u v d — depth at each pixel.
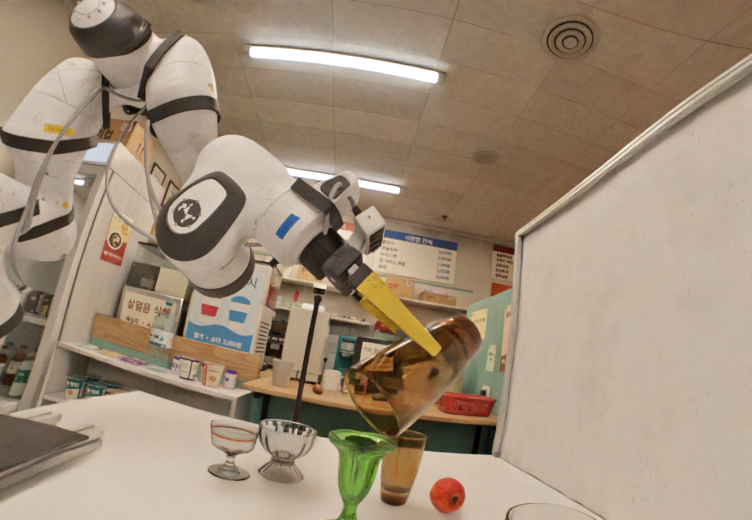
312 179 3.435
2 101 1.320
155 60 0.403
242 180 0.375
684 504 0.427
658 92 1.495
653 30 1.211
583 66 1.506
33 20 1.379
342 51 1.795
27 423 0.455
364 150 2.796
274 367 1.465
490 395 1.674
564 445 0.771
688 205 0.520
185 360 1.355
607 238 0.781
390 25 1.566
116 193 1.582
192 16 1.572
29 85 1.410
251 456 0.756
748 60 0.433
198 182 0.352
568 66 1.540
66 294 1.318
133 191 1.734
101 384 1.300
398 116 2.307
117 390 1.298
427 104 2.134
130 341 1.522
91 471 0.443
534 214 3.304
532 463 0.893
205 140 0.464
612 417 0.629
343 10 1.506
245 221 0.378
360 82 2.034
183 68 0.409
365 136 2.603
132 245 1.826
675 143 0.559
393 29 1.589
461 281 3.953
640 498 0.496
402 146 2.653
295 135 2.717
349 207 0.438
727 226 0.441
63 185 0.451
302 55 1.801
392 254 3.950
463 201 3.353
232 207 0.356
